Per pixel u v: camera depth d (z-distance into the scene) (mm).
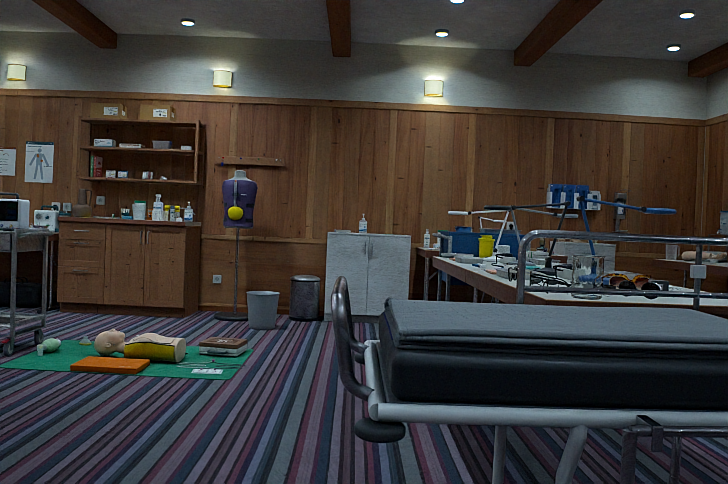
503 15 5375
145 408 3011
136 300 5799
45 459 2301
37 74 6350
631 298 1899
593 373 1020
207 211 6395
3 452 2339
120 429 2689
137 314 5871
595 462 2535
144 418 2858
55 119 6360
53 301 6380
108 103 6122
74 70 6354
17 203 4124
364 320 6097
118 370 3632
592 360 1032
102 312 5866
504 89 6408
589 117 6415
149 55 6360
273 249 6409
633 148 6434
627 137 6431
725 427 957
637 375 1020
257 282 6413
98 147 6088
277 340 4960
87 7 5563
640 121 6422
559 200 6350
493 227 6431
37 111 6357
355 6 5329
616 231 6443
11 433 2550
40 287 6068
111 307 5867
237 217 5851
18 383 3315
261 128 6387
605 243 6447
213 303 6403
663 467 2493
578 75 6414
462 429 2915
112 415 2874
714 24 5259
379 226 6418
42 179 6367
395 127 6402
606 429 2982
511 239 4399
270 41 6372
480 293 6441
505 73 6405
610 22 5391
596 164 6432
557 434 2886
